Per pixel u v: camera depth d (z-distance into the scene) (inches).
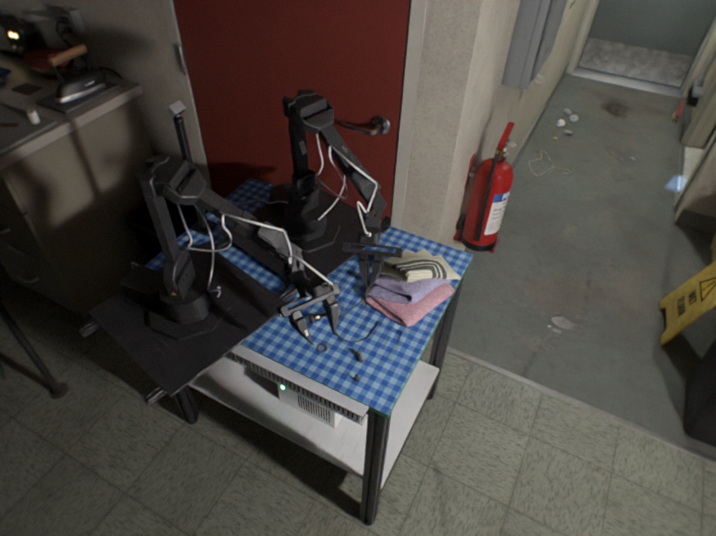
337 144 50.13
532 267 104.83
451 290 56.60
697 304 86.30
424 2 54.87
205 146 87.38
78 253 85.90
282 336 52.53
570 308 96.88
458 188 75.17
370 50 61.59
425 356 88.42
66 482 71.92
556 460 75.27
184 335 50.70
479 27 54.79
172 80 81.10
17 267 90.44
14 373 84.74
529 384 84.50
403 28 57.95
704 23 152.52
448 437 77.66
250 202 68.77
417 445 76.67
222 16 68.95
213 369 74.99
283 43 66.94
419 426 78.91
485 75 65.47
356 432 68.14
